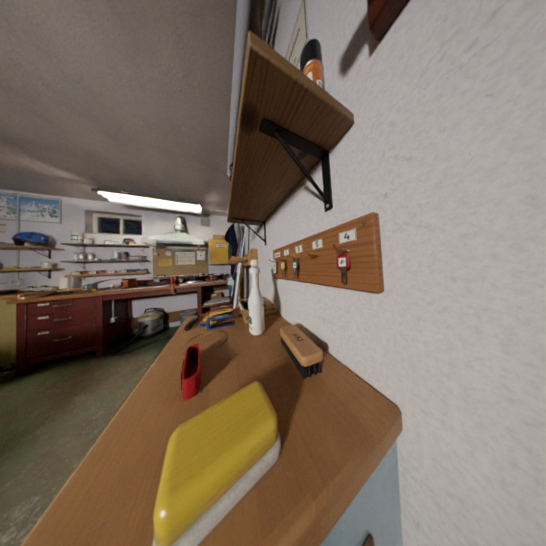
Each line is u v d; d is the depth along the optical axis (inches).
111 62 26.37
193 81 29.84
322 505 4.19
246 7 20.13
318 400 7.49
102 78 28.48
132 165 52.29
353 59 8.64
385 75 7.04
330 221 11.04
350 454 5.26
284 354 11.64
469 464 4.95
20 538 17.95
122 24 22.33
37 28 22.12
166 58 26.32
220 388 8.56
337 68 9.81
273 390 8.25
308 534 3.83
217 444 4.70
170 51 25.49
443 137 5.31
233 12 21.85
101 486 4.71
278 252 19.63
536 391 3.83
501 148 4.20
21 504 20.76
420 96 5.86
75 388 42.70
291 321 17.97
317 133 9.32
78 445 28.08
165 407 7.48
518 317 4.05
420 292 6.12
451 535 5.39
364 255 7.89
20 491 22.07
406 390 6.70
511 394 4.18
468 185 4.81
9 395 40.87
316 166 12.36
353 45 8.60
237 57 25.27
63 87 29.43
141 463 5.27
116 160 49.53
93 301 58.82
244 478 4.51
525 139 3.86
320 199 12.03
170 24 22.62
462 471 5.11
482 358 4.66
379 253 7.34
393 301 7.12
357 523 5.27
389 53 6.83
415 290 6.28
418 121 5.96
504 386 4.29
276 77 6.43
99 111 34.29
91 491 4.60
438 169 5.47
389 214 7.16
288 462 5.13
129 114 35.38
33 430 31.13
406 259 6.56
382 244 7.52
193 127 39.62
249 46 5.48
